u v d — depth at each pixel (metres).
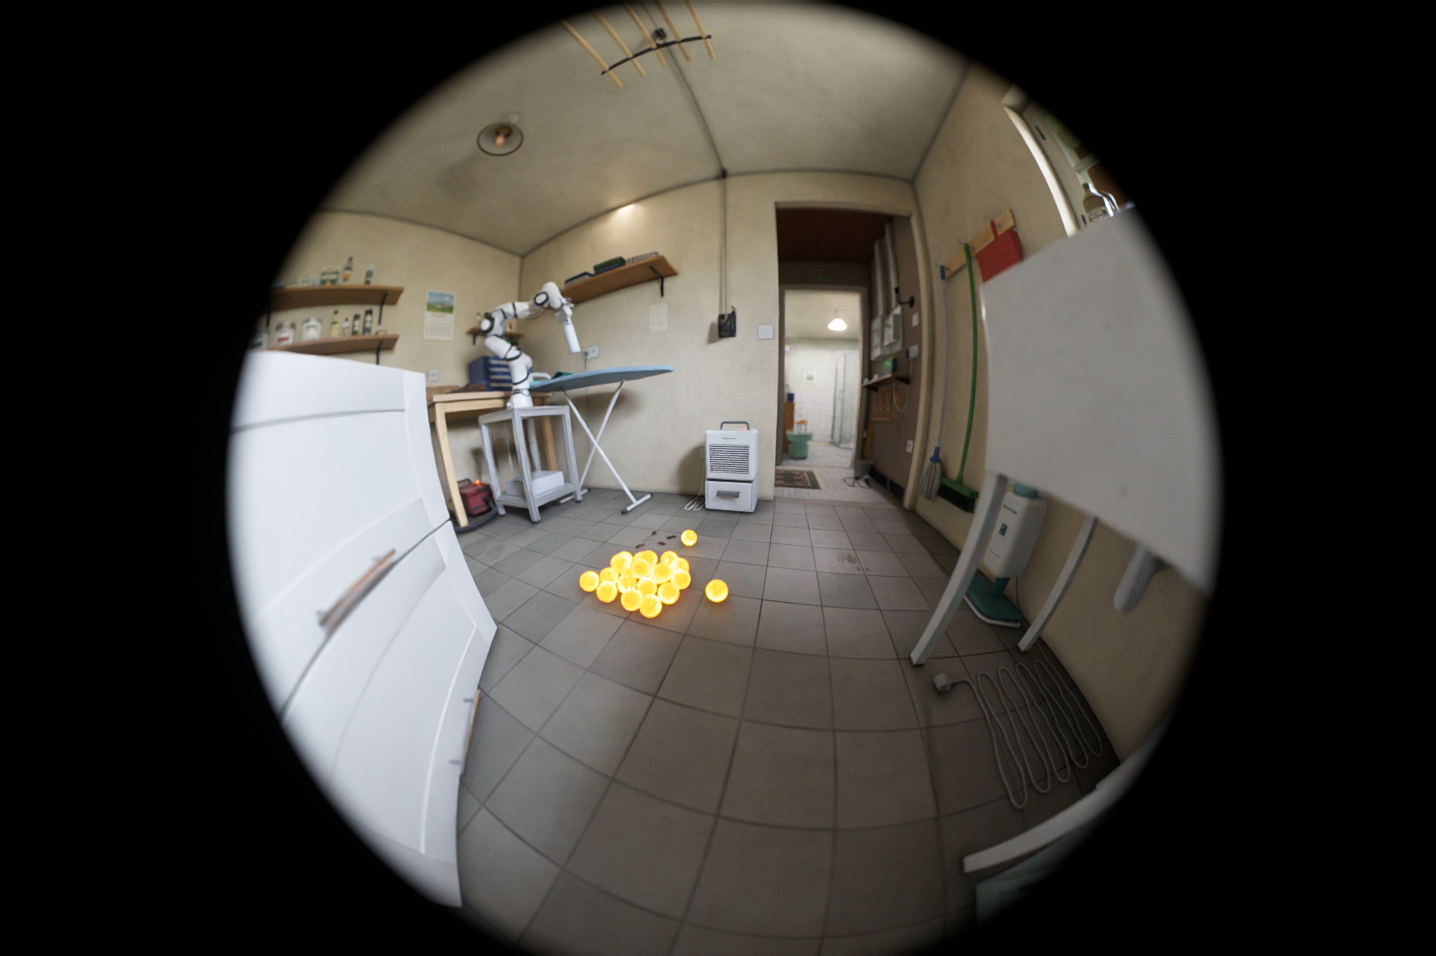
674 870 0.146
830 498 1.773
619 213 1.289
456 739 0.229
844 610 0.724
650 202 1.225
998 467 0.298
